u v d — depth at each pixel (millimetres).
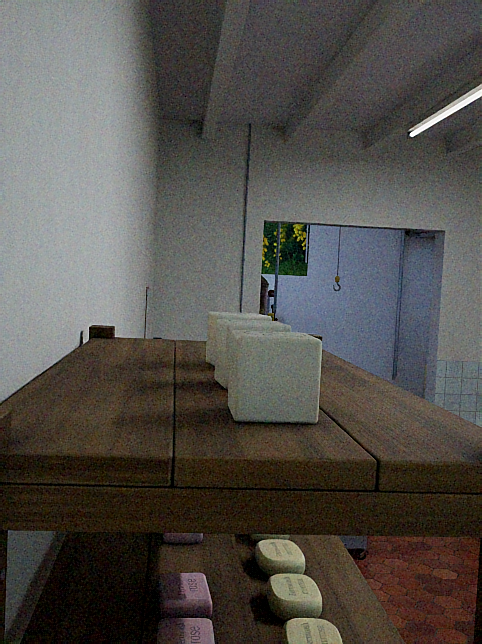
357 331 11681
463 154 5387
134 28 2222
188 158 5203
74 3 1026
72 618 786
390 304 11704
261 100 4528
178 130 5184
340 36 3291
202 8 3032
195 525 460
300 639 716
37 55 785
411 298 11731
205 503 460
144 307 3858
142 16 2593
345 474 468
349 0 2870
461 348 5476
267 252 11465
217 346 785
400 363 11779
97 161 1393
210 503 460
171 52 3647
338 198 5320
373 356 11731
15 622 800
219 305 5287
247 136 5232
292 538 1065
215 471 460
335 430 559
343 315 11644
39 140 817
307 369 572
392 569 4636
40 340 877
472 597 4268
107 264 1685
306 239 11491
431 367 5570
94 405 614
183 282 5253
